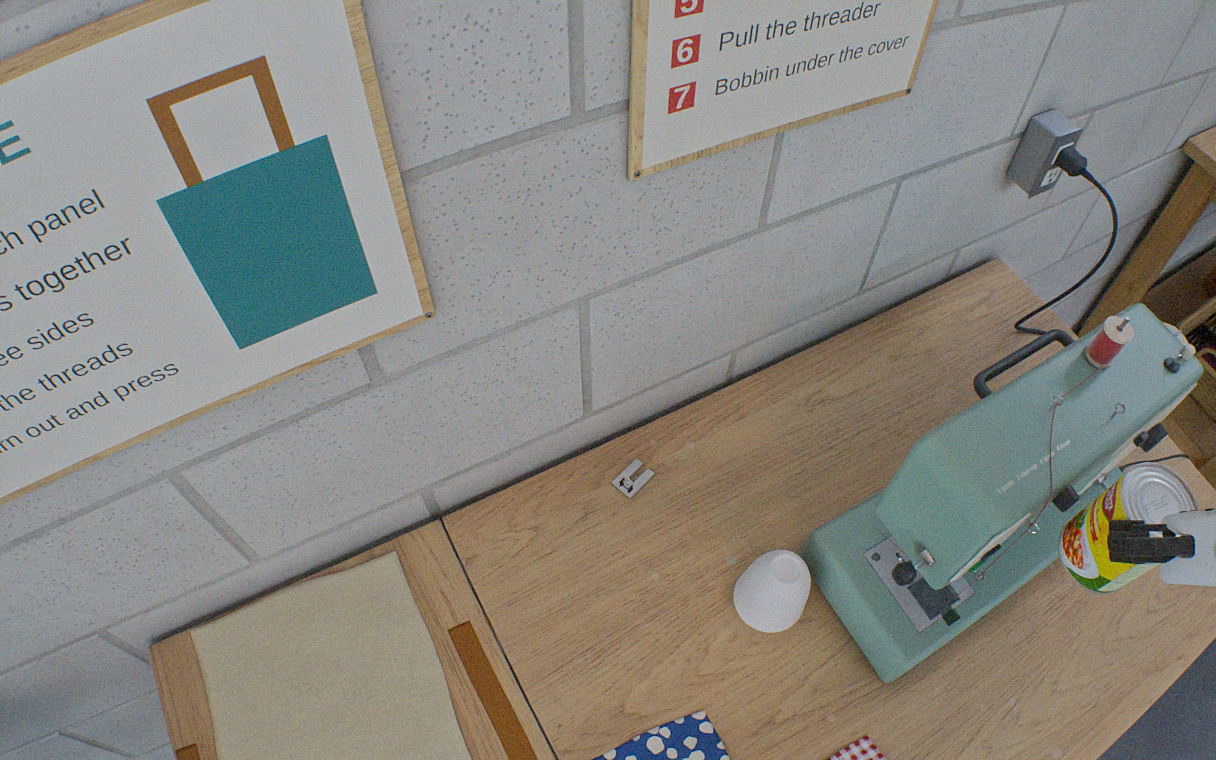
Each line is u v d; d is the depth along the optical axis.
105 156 0.373
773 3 0.537
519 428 0.827
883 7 0.594
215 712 0.718
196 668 0.745
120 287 0.439
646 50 0.519
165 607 0.738
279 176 0.448
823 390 0.974
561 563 0.835
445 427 0.757
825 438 0.932
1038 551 0.760
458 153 0.521
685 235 0.718
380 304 0.577
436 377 0.692
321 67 0.408
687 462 0.911
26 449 0.483
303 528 0.762
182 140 0.394
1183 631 0.775
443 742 0.716
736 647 0.782
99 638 0.717
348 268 0.534
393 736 0.716
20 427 0.467
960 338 1.029
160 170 0.399
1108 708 0.728
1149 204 1.397
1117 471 0.817
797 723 0.734
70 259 0.404
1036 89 0.831
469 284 0.623
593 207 0.627
